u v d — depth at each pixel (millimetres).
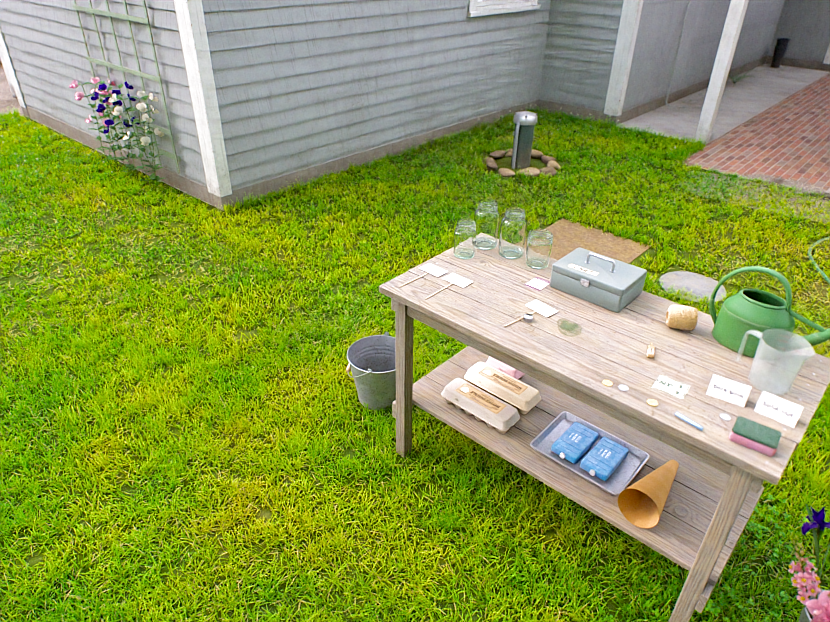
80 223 4108
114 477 2241
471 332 1764
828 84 8841
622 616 1814
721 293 3491
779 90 8415
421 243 3947
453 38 5613
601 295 1865
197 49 3819
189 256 3745
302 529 2045
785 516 2096
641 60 6527
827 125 6820
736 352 1688
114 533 2014
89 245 3889
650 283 3564
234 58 4045
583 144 6014
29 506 2073
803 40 9830
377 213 4377
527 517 2119
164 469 2250
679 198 4750
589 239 4093
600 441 2018
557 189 4862
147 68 4346
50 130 6103
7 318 3135
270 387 2672
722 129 6594
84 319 3148
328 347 2921
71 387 2678
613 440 2056
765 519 2130
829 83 8907
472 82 6071
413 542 2023
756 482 1368
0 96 7304
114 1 4301
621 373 1596
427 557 1966
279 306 3292
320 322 3163
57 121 5975
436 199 4664
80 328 3006
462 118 6144
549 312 1844
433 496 2181
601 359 1648
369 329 3106
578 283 1905
